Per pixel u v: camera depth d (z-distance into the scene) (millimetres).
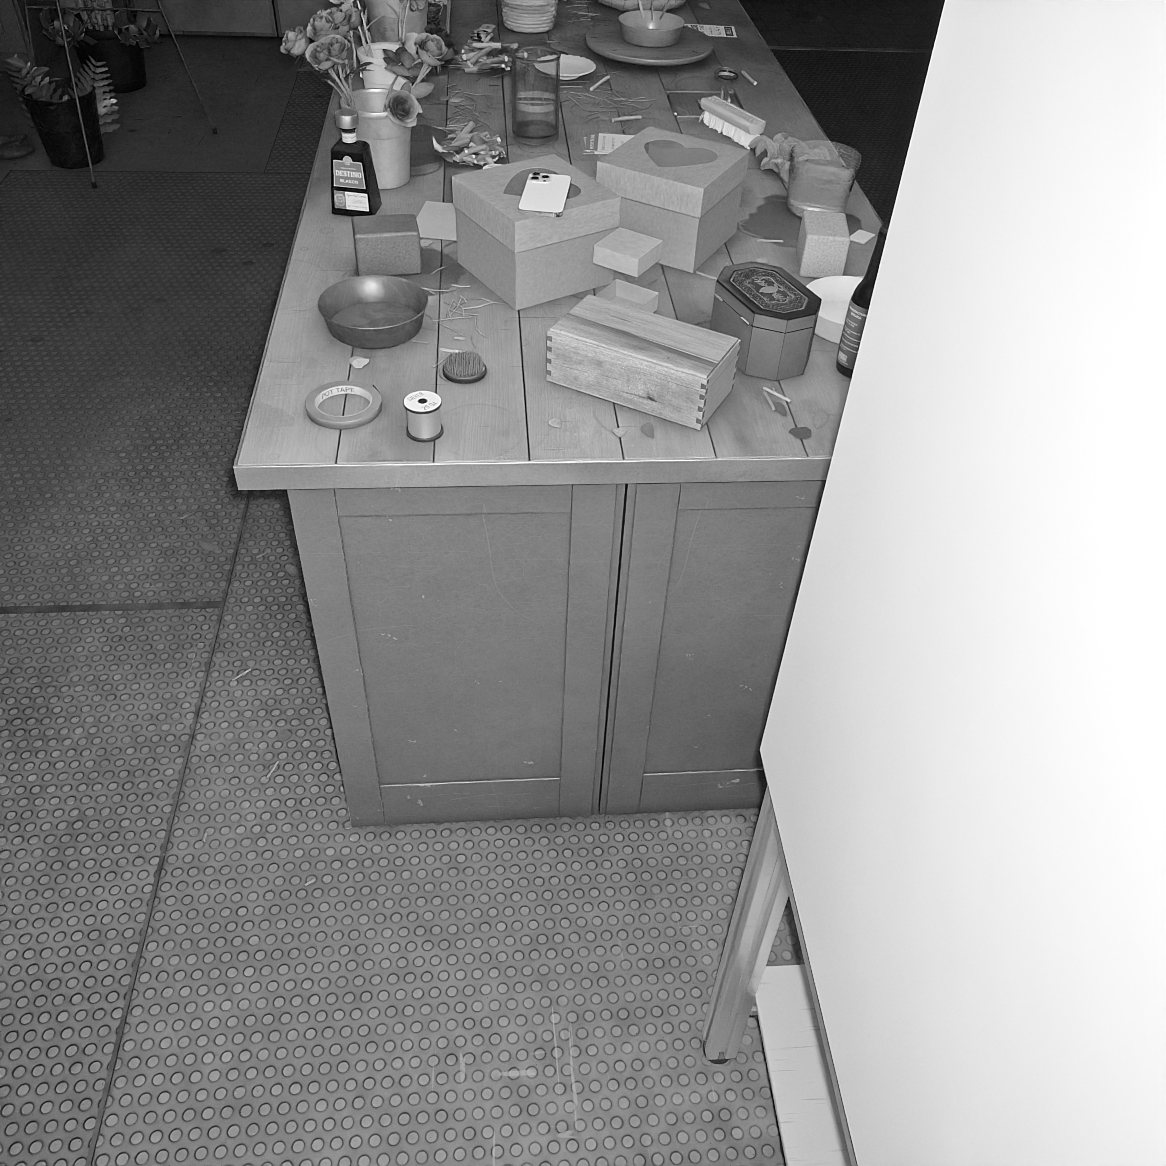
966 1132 707
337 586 1611
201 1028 1751
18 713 2204
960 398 697
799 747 1093
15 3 4734
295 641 2395
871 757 879
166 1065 1705
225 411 3027
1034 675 606
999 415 643
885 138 4842
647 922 1927
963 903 706
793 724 1115
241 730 2204
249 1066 1710
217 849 1997
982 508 668
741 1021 1640
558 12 2962
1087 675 551
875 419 856
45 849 1974
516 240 1645
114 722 2198
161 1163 1600
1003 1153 655
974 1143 695
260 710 2245
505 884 1970
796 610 1096
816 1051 1532
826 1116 1466
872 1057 889
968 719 694
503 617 1693
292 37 1874
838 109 5093
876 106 5148
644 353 1480
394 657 1735
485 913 1926
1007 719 640
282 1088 1687
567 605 1684
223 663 2337
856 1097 932
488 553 1597
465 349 1636
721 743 1968
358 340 1608
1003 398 638
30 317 3353
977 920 685
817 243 1816
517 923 1914
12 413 2973
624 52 2616
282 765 2144
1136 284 503
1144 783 504
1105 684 535
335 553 1566
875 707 867
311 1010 1781
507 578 1636
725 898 1970
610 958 1873
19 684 2260
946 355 718
